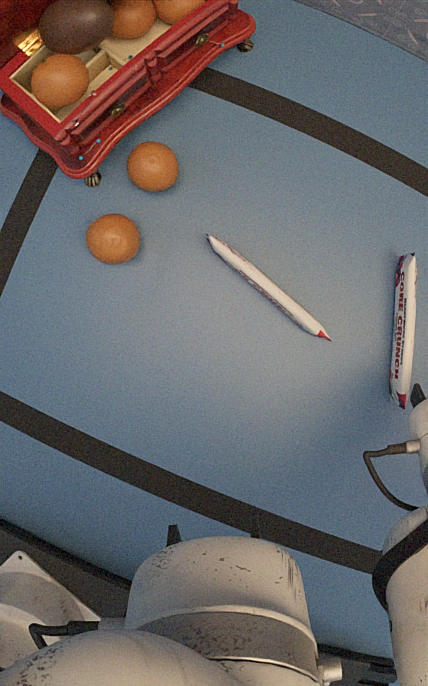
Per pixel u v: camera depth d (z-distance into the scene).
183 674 0.085
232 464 0.507
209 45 0.428
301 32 0.473
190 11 0.389
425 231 0.483
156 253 0.497
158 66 0.406
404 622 0.236
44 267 0.502
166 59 0.401
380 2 0.403
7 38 0.352
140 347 0.503
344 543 0.507
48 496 0.518
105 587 0.474
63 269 0.502
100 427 0.510
